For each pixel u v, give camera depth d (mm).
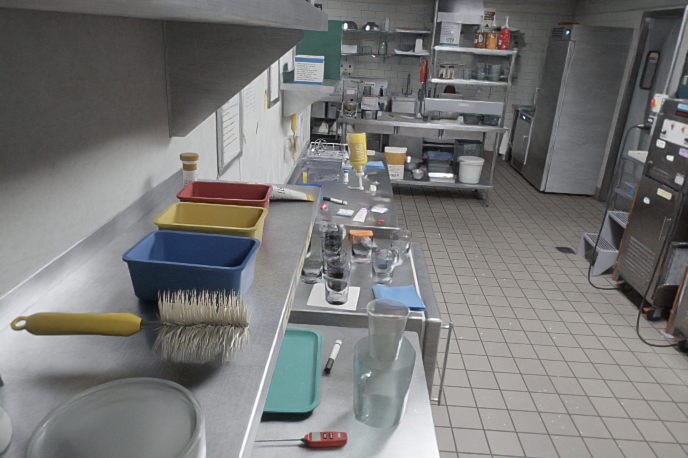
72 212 680
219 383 489
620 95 5917
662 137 3426
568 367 2940
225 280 599
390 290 1783
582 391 2740
